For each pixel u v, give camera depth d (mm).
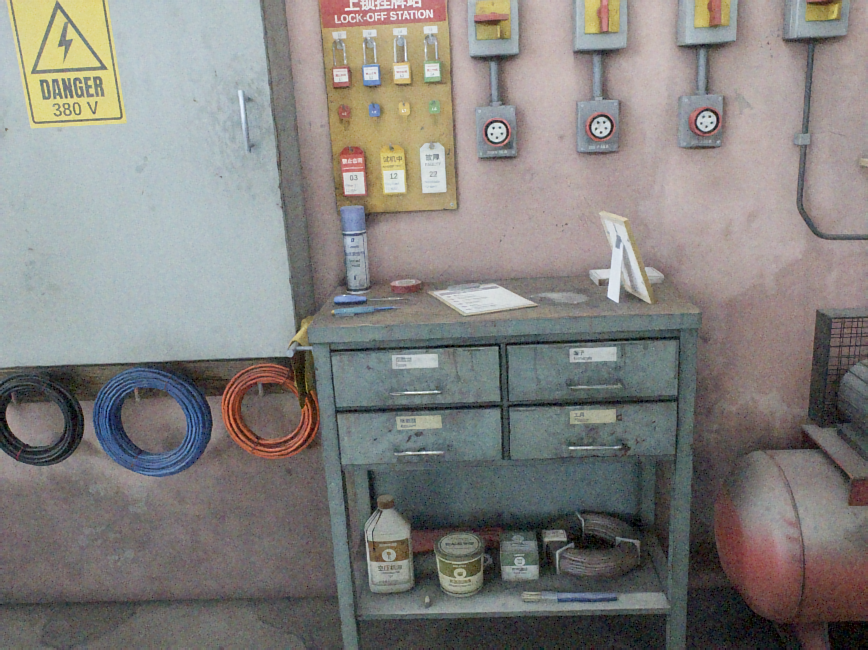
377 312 1566
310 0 1666
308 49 1693
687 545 1593
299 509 2002
